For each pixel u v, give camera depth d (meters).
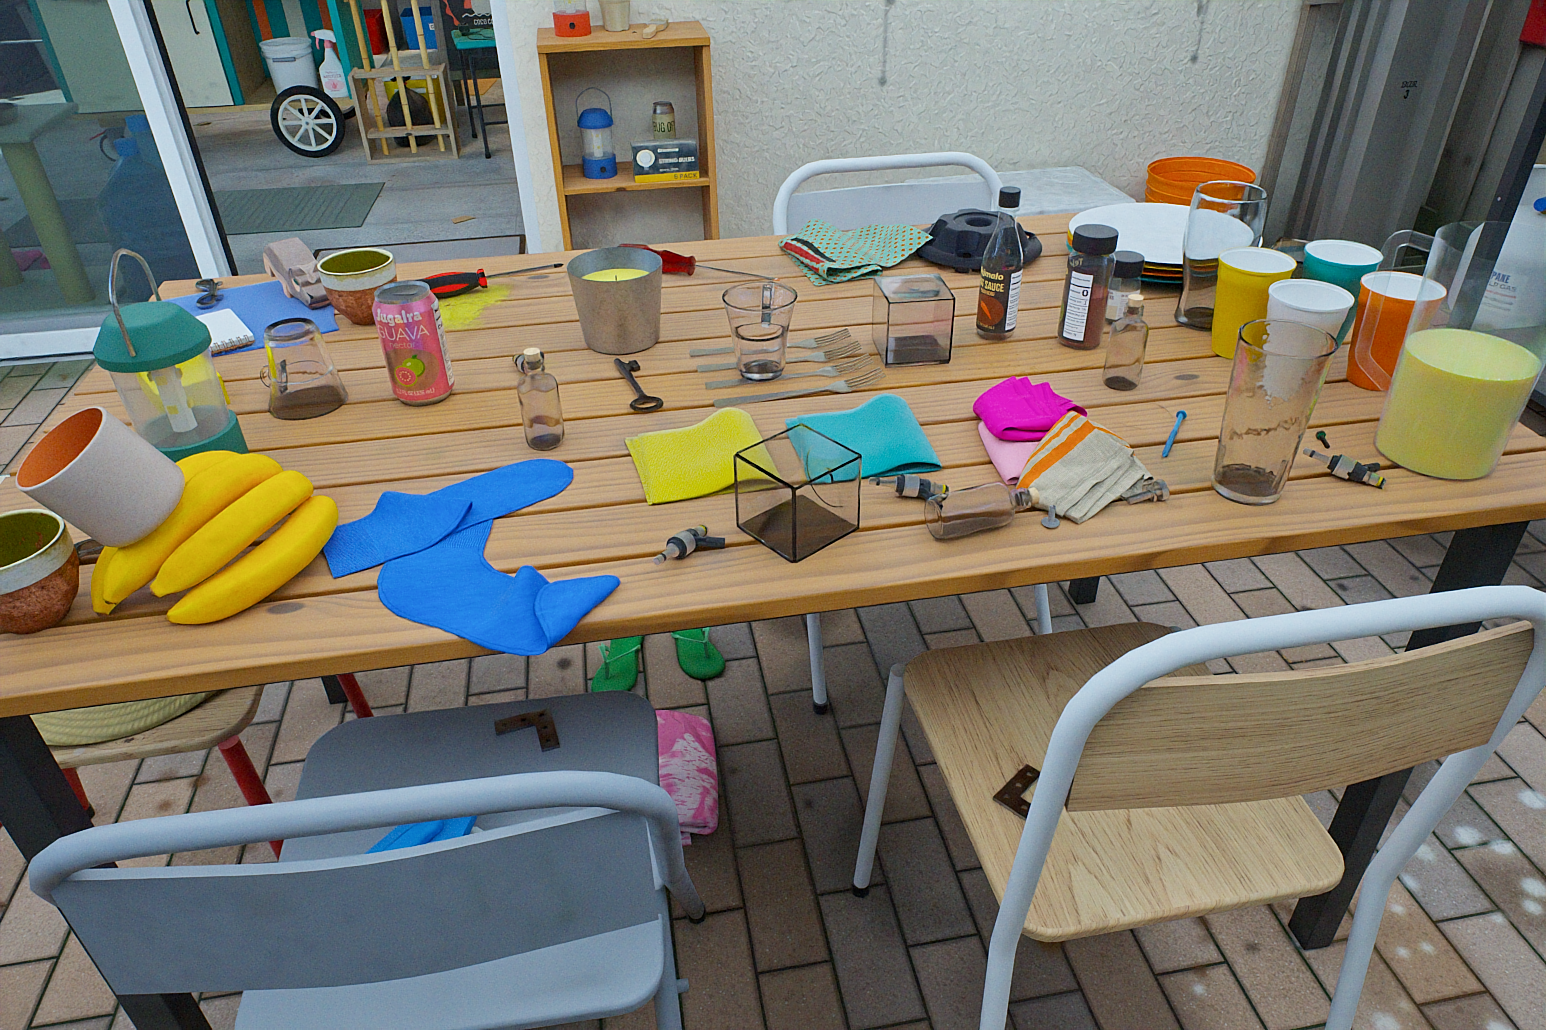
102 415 0.791
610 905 0.717
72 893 0.638
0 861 1.538
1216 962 1.381
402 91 4.459
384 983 0.880
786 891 1.479
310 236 3.773
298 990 0.876
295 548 0.848
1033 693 1.156
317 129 4.566
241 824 0.607
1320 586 2.033
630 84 2.819
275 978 0.693
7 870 1.525
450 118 4.479
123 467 0.766
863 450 1.021
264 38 4.874
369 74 4.365
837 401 1.123
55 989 1.369
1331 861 0.969
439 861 0.650
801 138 2.982
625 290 1.171
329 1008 0.863
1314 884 0.950
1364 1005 1.329
